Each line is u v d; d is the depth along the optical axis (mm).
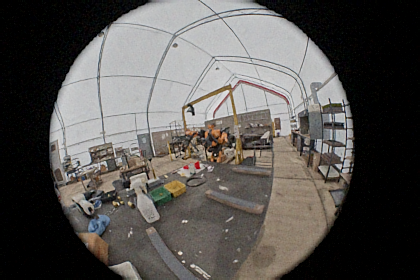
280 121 7067
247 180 659
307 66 1045
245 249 173
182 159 5218
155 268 101
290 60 1704
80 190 1335
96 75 1777
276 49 1668
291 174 1638
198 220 373
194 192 634
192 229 318
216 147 1582
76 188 1310
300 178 1330
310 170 1356
